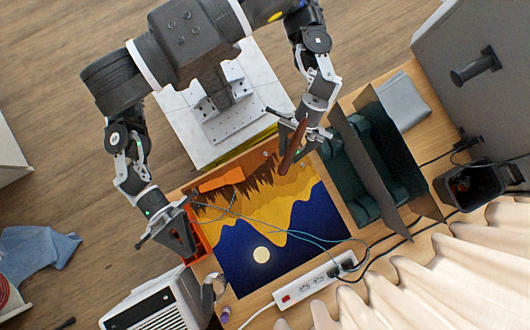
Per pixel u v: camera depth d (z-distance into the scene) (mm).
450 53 1286
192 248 1047
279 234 1504
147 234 1059
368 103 1286
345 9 2134
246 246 1503
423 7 2135
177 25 876
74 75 2120
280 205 1508
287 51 2126
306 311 1495
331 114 1369
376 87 1525
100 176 2101
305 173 1513
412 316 959
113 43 2126
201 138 1635
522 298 922
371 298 1388
